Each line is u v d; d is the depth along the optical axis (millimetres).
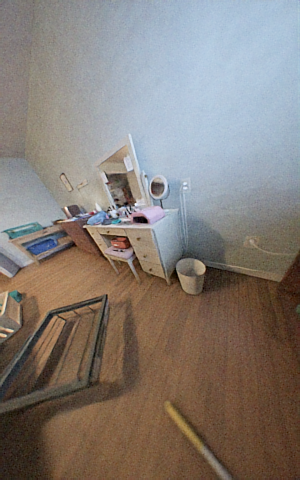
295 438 350
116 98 722
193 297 848
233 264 939
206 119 553
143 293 994
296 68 373
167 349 613
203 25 421
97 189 1430
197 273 921
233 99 477
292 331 517
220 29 407
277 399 413
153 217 670
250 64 413
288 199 553
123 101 709
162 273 888
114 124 826
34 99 1142
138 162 893
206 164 656
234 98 474
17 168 2175
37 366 687
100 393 529
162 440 396
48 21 689
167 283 1031
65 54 742
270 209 611
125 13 507
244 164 569
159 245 737
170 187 862
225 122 525
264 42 378
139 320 790
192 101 545
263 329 594
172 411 431
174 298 878
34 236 2157
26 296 1378
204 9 403
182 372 527
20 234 2004
